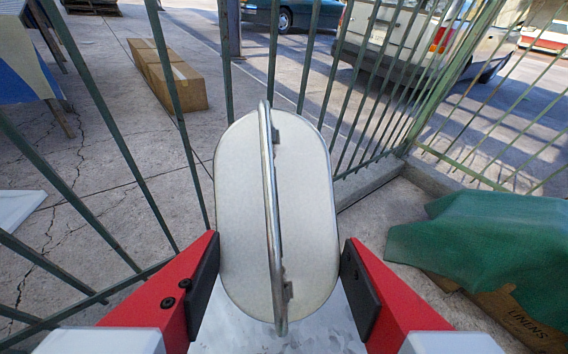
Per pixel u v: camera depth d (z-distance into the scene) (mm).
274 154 97
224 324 229
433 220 1007
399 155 1729
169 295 57
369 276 73
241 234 93
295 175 96
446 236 977
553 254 748
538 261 778
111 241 559
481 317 1024
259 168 96
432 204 1341
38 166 372
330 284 92
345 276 89
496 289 963
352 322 247
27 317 547
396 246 1173
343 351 226
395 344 56
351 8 569
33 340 664
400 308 60
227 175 95
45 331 683
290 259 93
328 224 94
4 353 575
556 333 851
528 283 852
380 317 64
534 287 840
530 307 852
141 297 55
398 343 55
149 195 544
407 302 62
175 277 62
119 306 52
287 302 86
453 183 1590
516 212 909
